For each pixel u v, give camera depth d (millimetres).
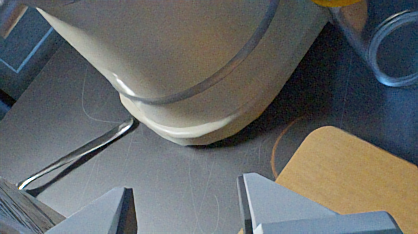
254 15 562
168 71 560
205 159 617
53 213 591
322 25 608
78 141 713
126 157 668
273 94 598
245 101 591
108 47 546
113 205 206
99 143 688
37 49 2257
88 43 550
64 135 729
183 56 551
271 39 579
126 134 682
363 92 566
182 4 525
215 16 542
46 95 776
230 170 597
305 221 162
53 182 703
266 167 580
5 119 793
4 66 2216
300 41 599
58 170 708
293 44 594
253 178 219
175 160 634
